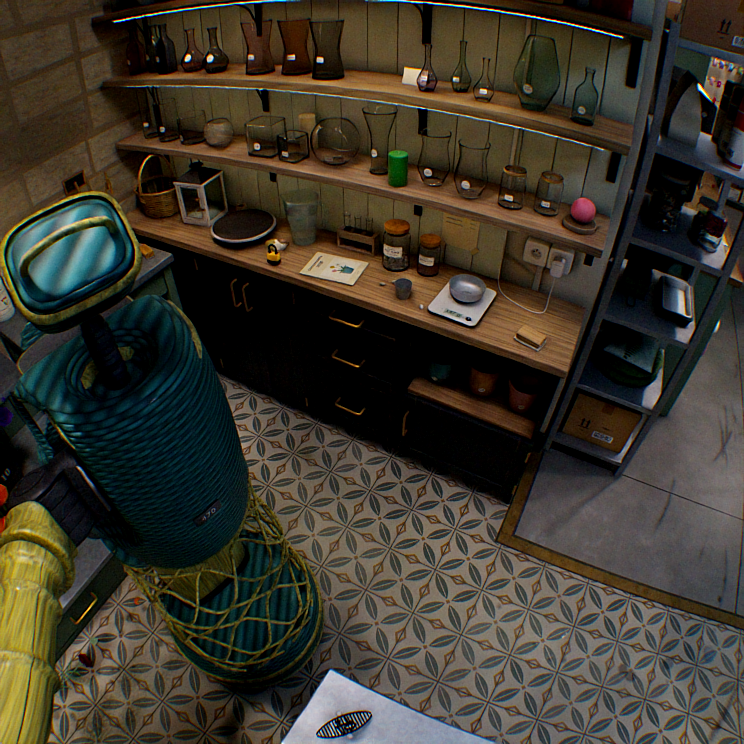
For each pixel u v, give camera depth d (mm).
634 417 1913
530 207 1392
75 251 509
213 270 2013
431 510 2018
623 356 1836
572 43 1111
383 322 1710
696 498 1973
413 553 1878
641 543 1843
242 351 2289
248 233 1874
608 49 1069
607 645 1539
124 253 539
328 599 1742
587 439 2122
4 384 1601
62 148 1741
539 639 1593
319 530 1955
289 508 2027
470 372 1794
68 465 689
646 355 1804
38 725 350
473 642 1606
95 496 712
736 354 2686
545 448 2222
